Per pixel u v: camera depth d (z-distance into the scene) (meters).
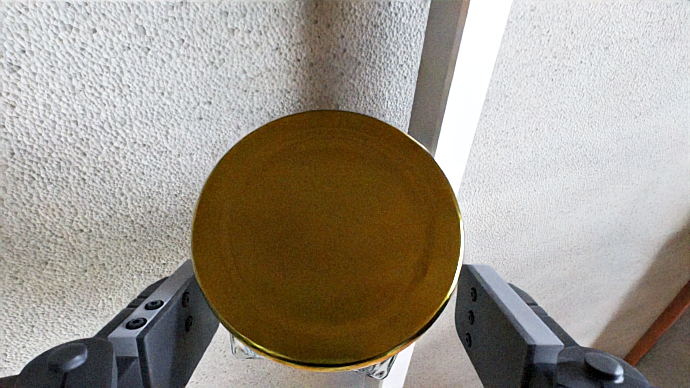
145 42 0.133
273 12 0.145
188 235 0.184
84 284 0.176
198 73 0.146
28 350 0.183
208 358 0.240
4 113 0.128
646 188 0.364
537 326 0.069
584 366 0.056
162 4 0.129
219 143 0.165
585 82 0.242
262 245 0.081
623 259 0.444
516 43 0.202
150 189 0.164
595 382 0.053
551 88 0.232
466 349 0.094
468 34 0.136
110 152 0.149
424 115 0.162
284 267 0.079
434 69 0.150
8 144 0.133
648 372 0.724
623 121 0.285
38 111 0.132
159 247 0.181
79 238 0.163
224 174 0.087
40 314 0.175
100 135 0.144
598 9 0.212
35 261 0.160
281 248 0.081
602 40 0.227
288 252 0.080
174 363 0.075
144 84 0.140
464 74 0.145
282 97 0.165
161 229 0.176
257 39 0.148
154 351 0.067
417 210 0.086
